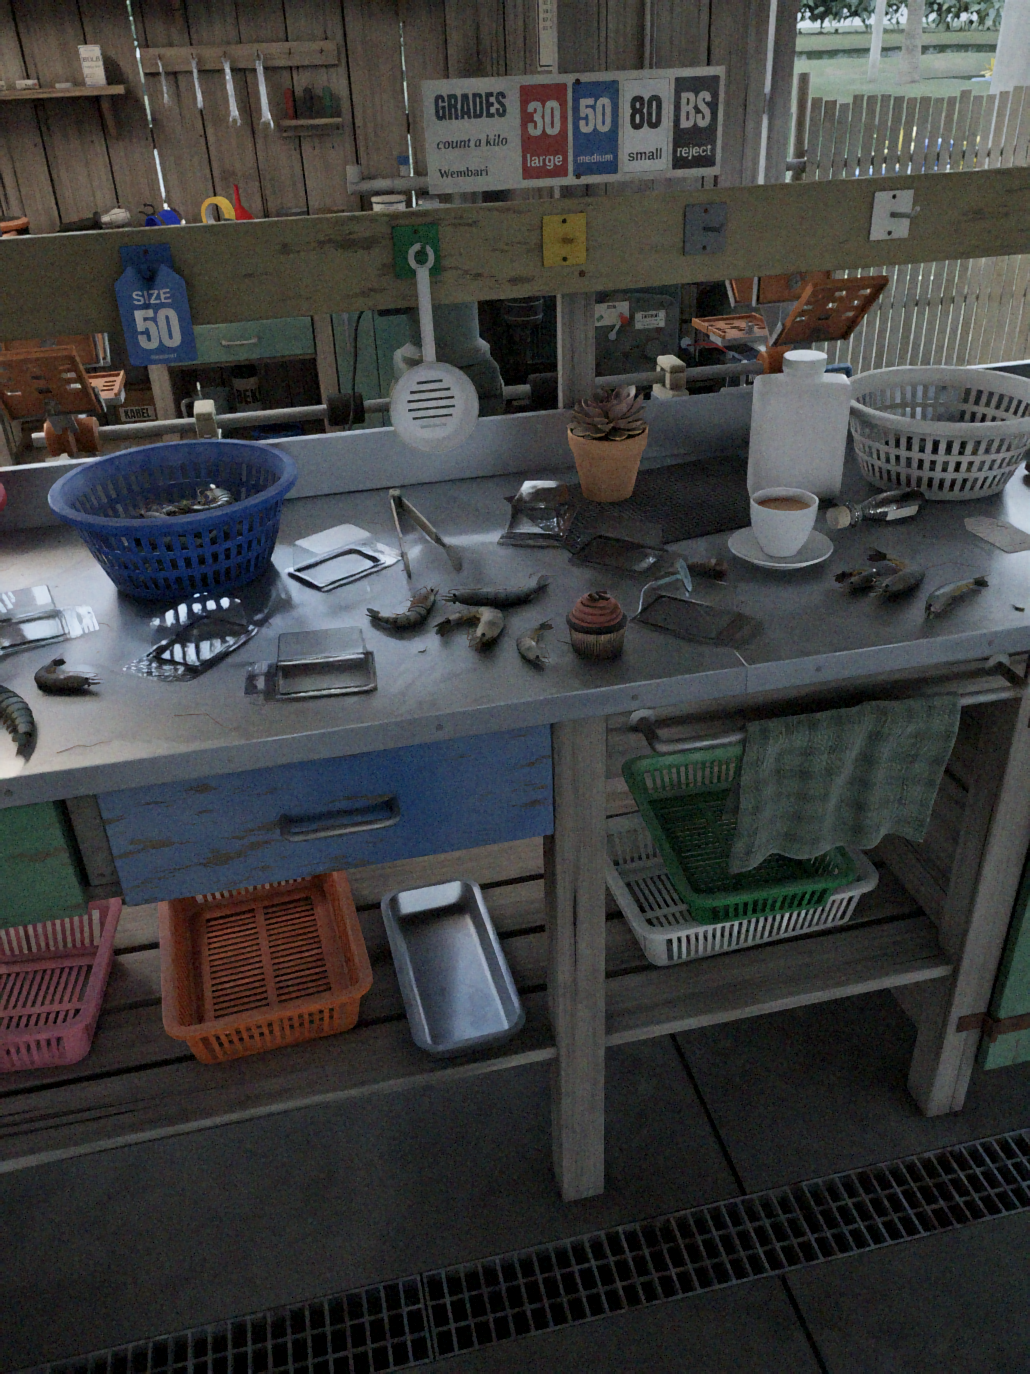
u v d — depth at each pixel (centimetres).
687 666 114.3
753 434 147.9
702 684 113.8
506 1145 165.0
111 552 126.9
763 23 404.7
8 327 140.0
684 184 426.4
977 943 148.9
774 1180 158.5
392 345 371.7
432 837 117.2
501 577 134.4
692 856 159.4
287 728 106.9
